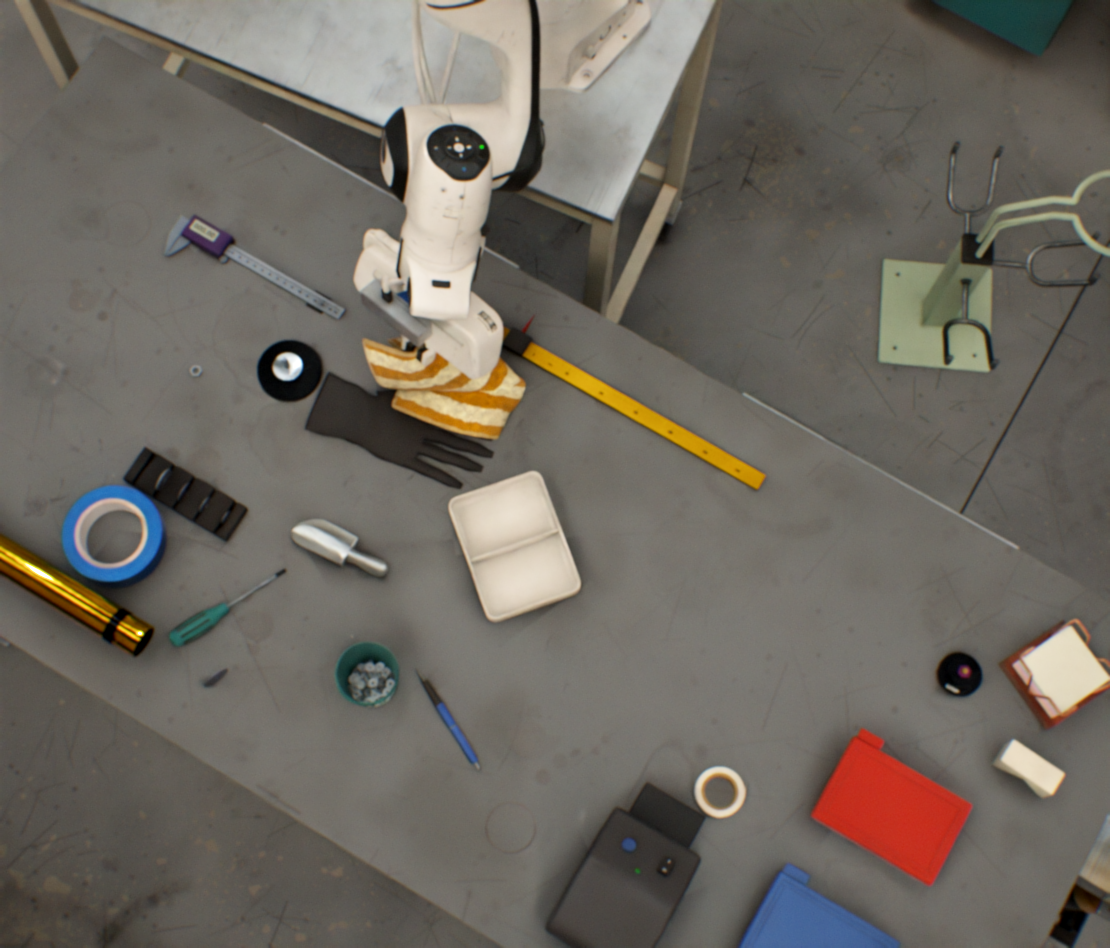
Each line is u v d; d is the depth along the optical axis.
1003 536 3.075
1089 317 3.194
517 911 2.043
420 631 2.132
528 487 2.182
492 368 2.028
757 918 1.999
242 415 2.202
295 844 2.898
